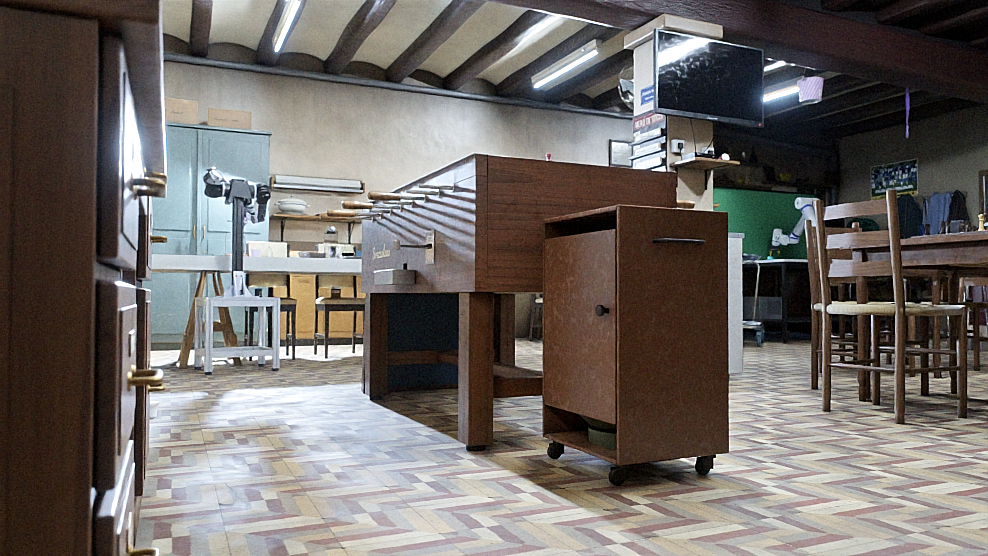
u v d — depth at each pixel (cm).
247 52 710.7
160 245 625.8
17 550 59.6
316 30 671.0
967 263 291.2
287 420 279.3
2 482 59.1
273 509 163.0
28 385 60.2
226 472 197.0
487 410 224.7
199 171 639.3
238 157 654.1
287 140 725.4
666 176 248.0
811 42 562.8
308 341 696.3
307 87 734.7
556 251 210.5
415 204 270.9
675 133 494.5
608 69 728.5
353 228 752.0
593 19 502.4
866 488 182.5
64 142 61.6
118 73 65.2
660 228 186.9
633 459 182.0
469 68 728.2
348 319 706.7
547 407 217.0
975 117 868.5
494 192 220.4
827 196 987.2
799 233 862.0
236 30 671.6
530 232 225.4
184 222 634.2
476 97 804.7
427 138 788.2
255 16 633.2
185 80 686.6
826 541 142.8
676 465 206.7
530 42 700.4
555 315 210.6
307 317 690.2
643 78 517.8
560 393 207.3
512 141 831.9
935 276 430.8
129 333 79.0
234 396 345.1
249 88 710.9
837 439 245.2
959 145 885.7
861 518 157.7
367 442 238.0
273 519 155.7
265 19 633.1
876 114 898.1
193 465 204.9
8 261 59.5
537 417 288.0
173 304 629.3
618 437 180.5
